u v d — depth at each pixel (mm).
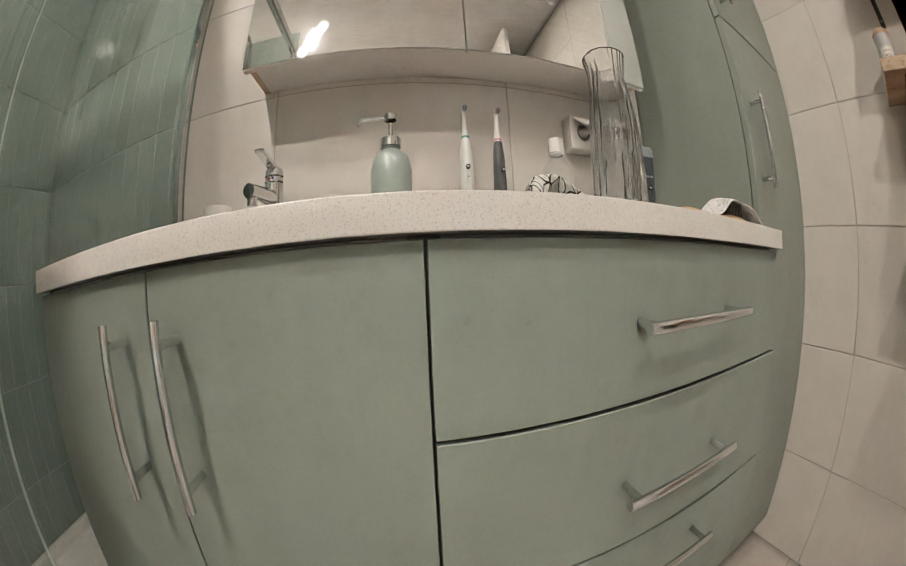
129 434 237
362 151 705
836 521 263
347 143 698
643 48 711
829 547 256
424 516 296
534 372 301
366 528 288
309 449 274
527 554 320
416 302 280
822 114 336
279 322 262
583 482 323
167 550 251
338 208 252
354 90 689
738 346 359
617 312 312
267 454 268
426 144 726
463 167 649
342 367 274
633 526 346
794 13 295
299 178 686
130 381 235
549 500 317
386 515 290
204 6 562
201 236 233
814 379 471
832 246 395
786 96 461
